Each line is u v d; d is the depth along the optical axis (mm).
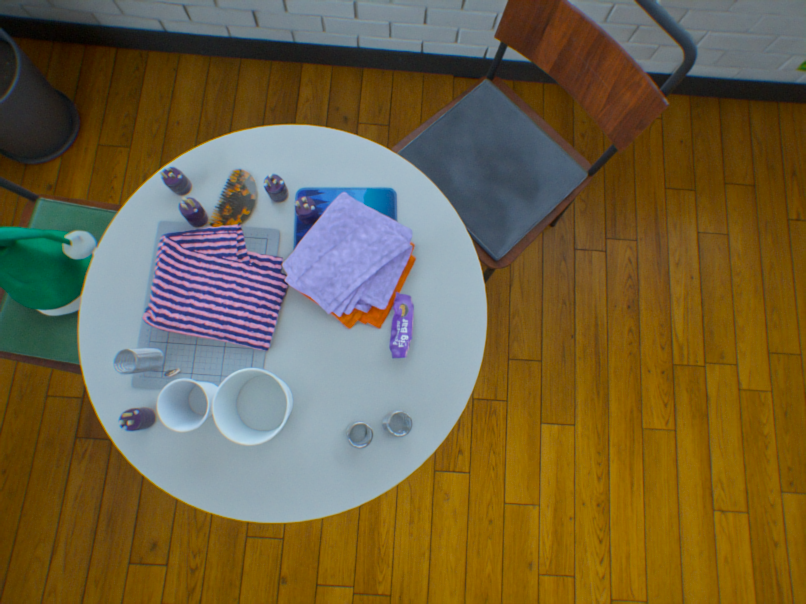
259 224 873
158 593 1410
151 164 1666
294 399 816
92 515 1443
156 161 1669
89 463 1471
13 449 1470
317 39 1654
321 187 887
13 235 867
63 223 1134
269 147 903
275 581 1429
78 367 1088
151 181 880
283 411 802
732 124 1792
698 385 1596
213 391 766
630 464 1538
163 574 1420
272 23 1594
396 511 1482
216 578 1424
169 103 1713
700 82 1727
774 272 1685
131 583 1412
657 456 1546
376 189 891
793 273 1687
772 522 1522
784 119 1804
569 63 1064
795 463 1560
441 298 861
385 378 830
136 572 1418
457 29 1573
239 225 856
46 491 1450
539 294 1634
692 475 1539
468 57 1686
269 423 798
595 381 1585
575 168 1220
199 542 1441
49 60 1726
